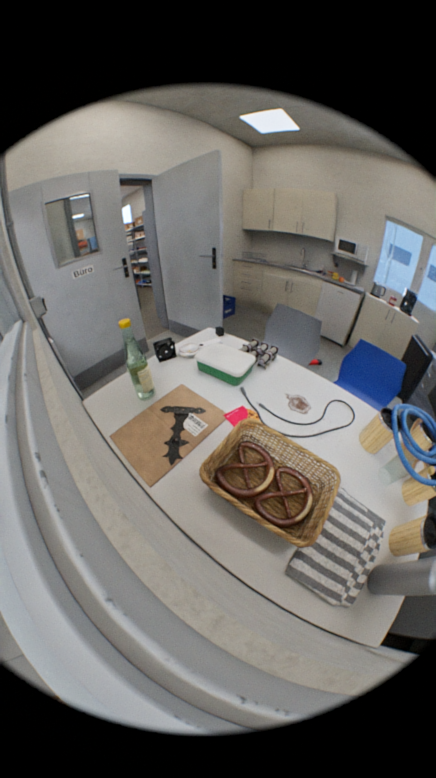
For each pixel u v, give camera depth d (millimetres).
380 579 172
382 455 414
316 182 1087
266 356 660
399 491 329
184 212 1119
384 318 1601
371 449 416
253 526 344
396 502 311
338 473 329
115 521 88
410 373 830
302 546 247
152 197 1164
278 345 1210
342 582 215
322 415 524
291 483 397
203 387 629
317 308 2168
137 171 807
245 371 593
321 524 266
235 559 300
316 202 1236
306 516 323
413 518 262
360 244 1276
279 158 1016
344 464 416
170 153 770
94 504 94
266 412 549
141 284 4785
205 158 597
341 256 1625
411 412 356
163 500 390
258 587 255
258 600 166
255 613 87
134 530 86
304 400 577
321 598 212
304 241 1984
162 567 73
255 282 2614
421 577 84
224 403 578
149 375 547
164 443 483
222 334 859
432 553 361
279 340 1191
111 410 575
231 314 2828
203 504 383
